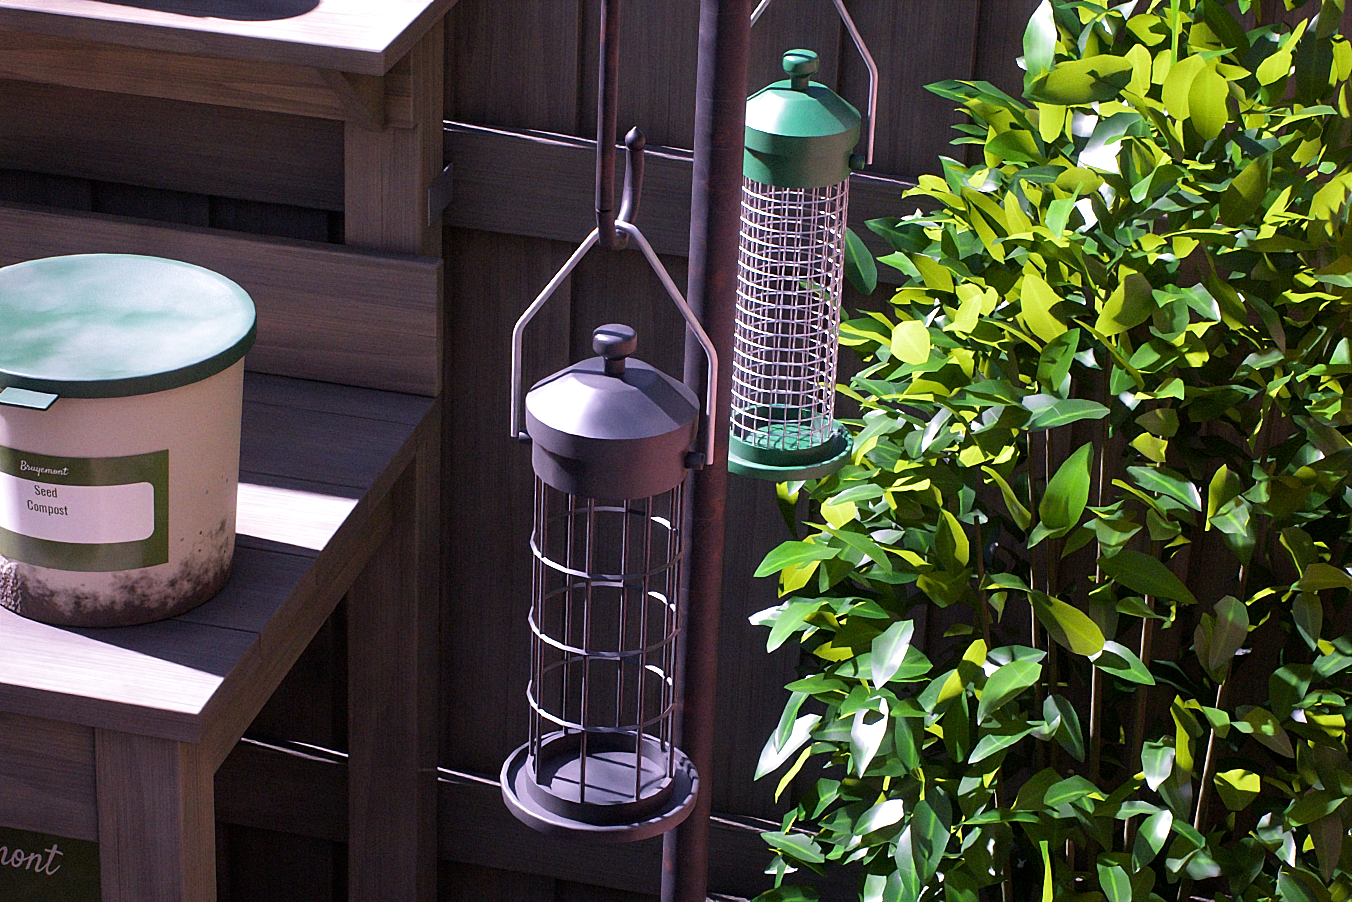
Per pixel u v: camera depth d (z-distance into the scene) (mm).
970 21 2477
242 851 2985
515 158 2592
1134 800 2253
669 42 2546
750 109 1826
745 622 2752
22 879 2560
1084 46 2197
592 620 2791
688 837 1811
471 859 2888
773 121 1813
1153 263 2293
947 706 2089
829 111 1818
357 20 2384
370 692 2740
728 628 2760
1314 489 2053
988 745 2023
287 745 2901
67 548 2214
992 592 2611
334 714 2891
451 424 2746
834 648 2278
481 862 2887
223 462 2247
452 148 2601
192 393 2189
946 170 2400
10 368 2154
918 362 2009
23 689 2180
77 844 2542
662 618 2765
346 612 2850
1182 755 1965
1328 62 2105
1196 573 2639
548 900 2914
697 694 1771
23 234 2613
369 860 2813
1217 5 2090
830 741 2324
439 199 2581
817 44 2517
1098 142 2091
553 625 2793
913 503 2188
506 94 2602
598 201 1426
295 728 2905
